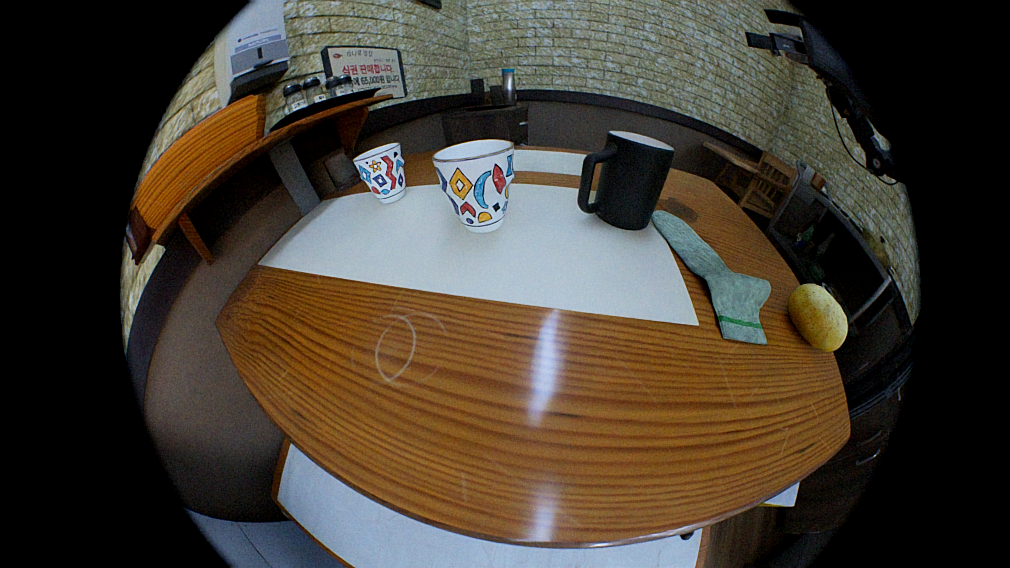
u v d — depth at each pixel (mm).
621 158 176
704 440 94
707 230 247
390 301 175
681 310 160
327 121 294
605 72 853
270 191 252
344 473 84
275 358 130
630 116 1045
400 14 305
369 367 135
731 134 840
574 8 538
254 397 100
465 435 110
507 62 898
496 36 750
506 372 136
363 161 221
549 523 76
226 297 192
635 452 98
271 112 175
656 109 937
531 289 178
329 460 87
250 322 155
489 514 80
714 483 73
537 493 88
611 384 127
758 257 213
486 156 148
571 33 688
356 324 159
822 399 73
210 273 149
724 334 138
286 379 119
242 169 164
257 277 215
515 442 108
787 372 106
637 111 991
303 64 170
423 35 472
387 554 174
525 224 239
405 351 145
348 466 88
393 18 298
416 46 480
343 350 143
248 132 105
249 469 152
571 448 104
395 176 268
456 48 720
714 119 832
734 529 276
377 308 170
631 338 148
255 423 222
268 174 232
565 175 343
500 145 190
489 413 119
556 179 330
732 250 219
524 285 181
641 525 68
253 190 208
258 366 121
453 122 857
